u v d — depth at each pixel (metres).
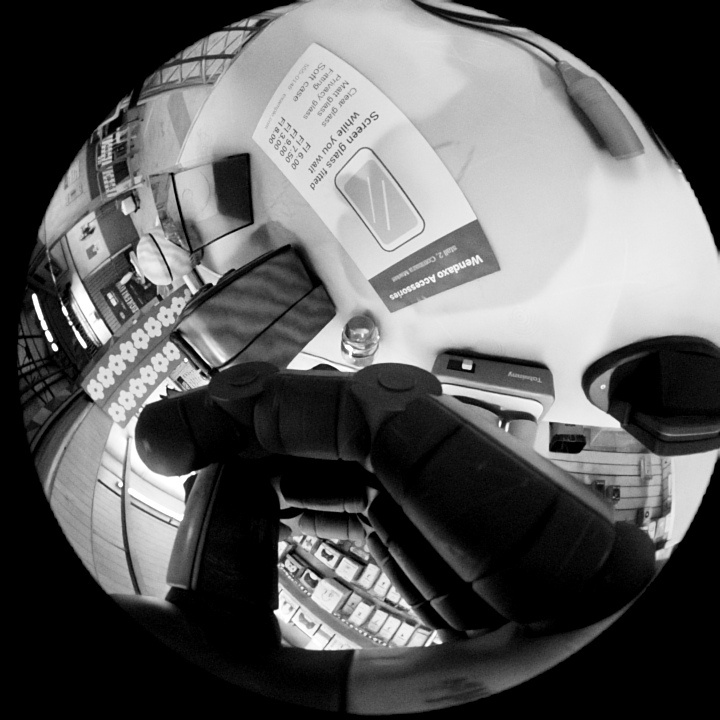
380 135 0.087
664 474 0.489
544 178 0.066
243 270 0.132
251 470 0.053
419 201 0.110
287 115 0.088
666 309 0.053
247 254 0.222
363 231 0.142
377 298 0.183
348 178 0.116
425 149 0.085
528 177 0.071
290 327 0.169
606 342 0.099
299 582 1.131
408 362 0.223
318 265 0.186
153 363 0.321
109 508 0.568
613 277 0.074
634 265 0.060
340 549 1.336
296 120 0.090
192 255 0.239
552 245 0.088
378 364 0.060
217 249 0.245
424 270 0.142
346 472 0.059
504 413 0.156
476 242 0.111
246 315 0.136
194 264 0.257
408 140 0.084
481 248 0.112
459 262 0.125
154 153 1.155
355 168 0.109
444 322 0.167
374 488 0.054
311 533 0.068
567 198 0.066
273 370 0.055
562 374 0.137
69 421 0.466
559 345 0.124
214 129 0.104
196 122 0.096
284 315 0.163
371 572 1.082
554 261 0.093
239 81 0.061
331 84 0.065
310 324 0.186
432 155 0.086
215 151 0.125
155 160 1.256
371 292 0.181
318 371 0.057
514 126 0.055
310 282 0.185
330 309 0.205
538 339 0.132
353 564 1.110
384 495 0.053
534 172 0.067
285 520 0.065
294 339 0.173
